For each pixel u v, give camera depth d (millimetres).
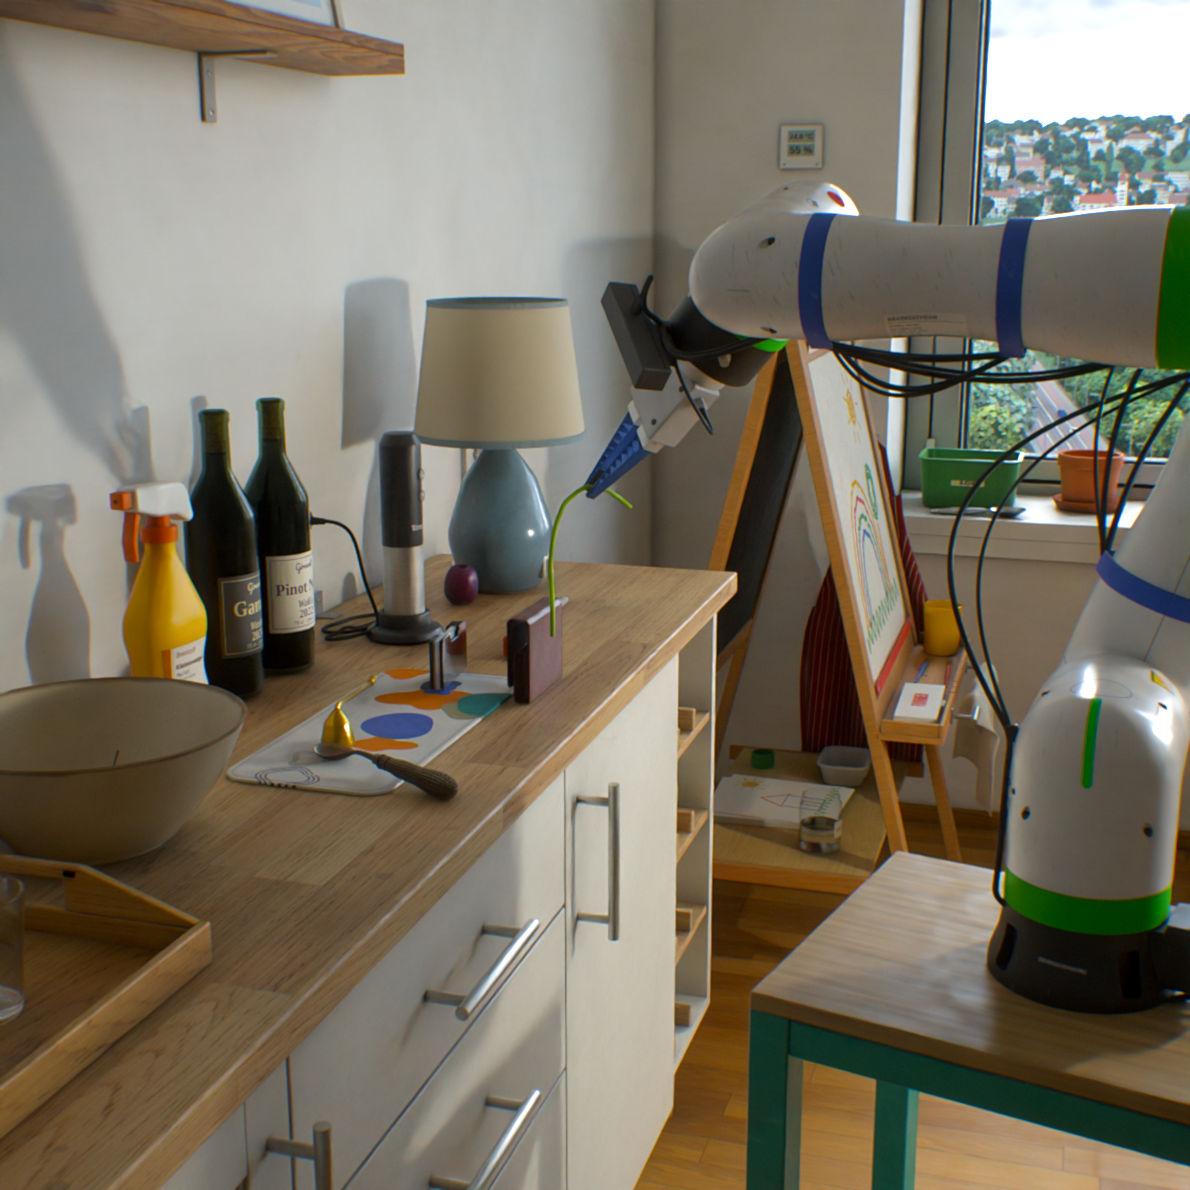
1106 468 1444
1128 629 1427
